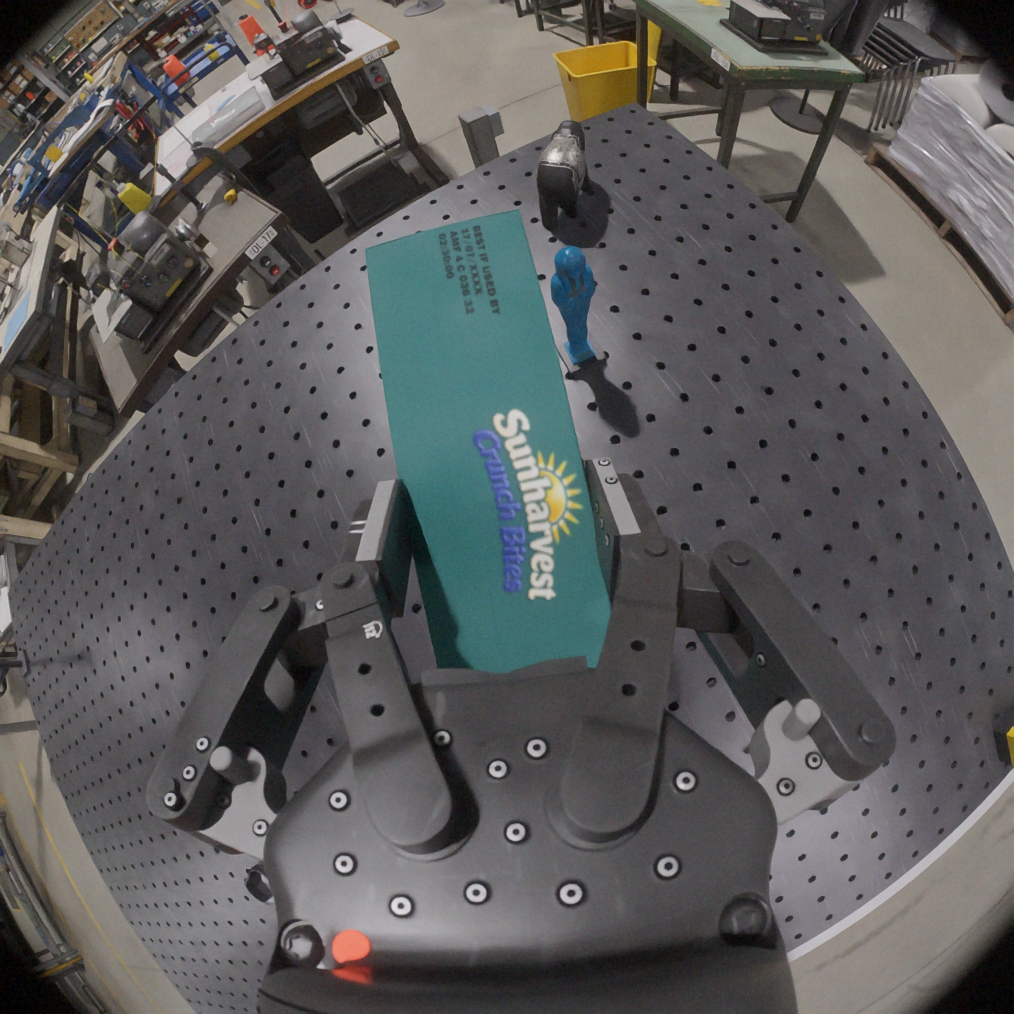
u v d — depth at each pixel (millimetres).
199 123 1092
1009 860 725
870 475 465
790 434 495
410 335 139
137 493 684
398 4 2286
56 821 1667
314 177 1457
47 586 725
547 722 71
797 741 66
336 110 1213
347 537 122
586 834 51
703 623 101
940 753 377
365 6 2399
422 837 50
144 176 1581
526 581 133
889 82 1025
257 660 84
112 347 918
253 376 662
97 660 655
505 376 135
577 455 133
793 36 650
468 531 135
